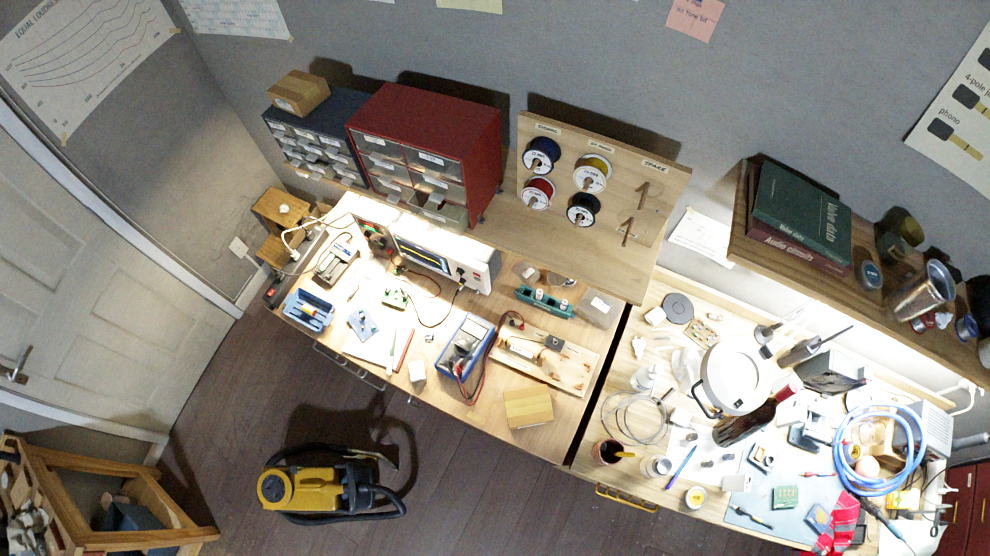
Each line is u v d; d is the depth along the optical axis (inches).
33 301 31.90
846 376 31.53
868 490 30.99
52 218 32.57
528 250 32.50
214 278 66.37
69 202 34.48
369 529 57.80
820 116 20.46
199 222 58.78
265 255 73.25
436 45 30.70
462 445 64.95
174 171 50.24
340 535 57.02
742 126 24.54
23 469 26.70
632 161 25.46
